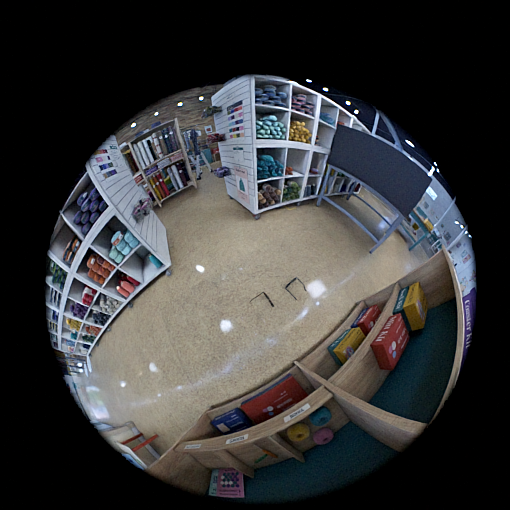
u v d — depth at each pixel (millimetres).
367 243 1238
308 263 1090
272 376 755
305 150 703
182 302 960
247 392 707
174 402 618
